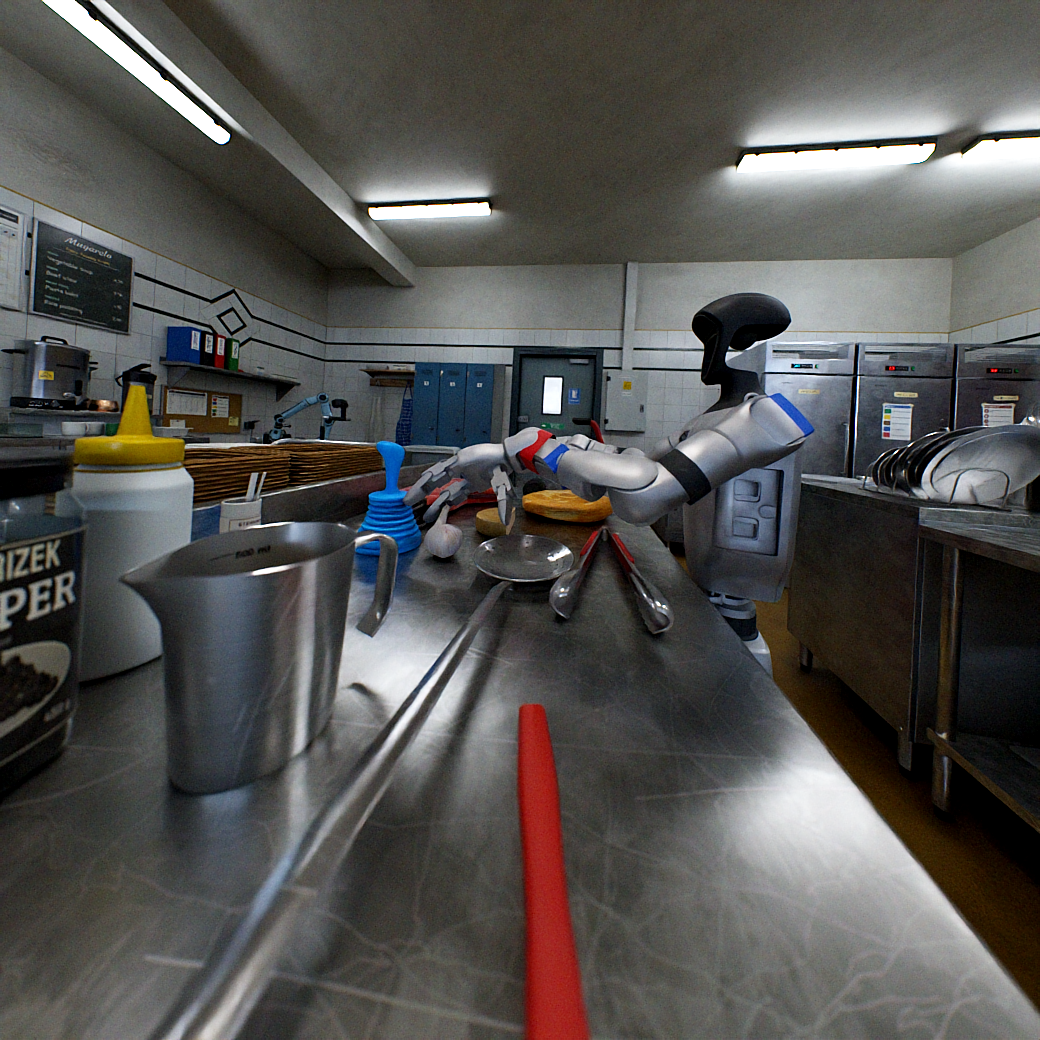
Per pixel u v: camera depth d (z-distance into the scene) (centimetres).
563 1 156.0
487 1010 10.5
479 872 13.8
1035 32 157.9
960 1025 10.7
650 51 174.2
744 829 15.8
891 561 110.4
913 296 345.7
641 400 369.4
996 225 290.3
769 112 202.7
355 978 11.0
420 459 333.2
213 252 303.3
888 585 111.0
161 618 15.5
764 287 366.1
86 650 22.0
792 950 12.1
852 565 125.6
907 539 105.5
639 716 21.9
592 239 343.7
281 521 48.7
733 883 13.9
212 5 164.9
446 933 12.1
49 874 13.0
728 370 52.1
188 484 26.3
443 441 355.6
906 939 12.5
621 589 40.1
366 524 48.6
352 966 11.2
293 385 369.3
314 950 11.5
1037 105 190.3
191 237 285.8
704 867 14.3
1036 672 97.7
